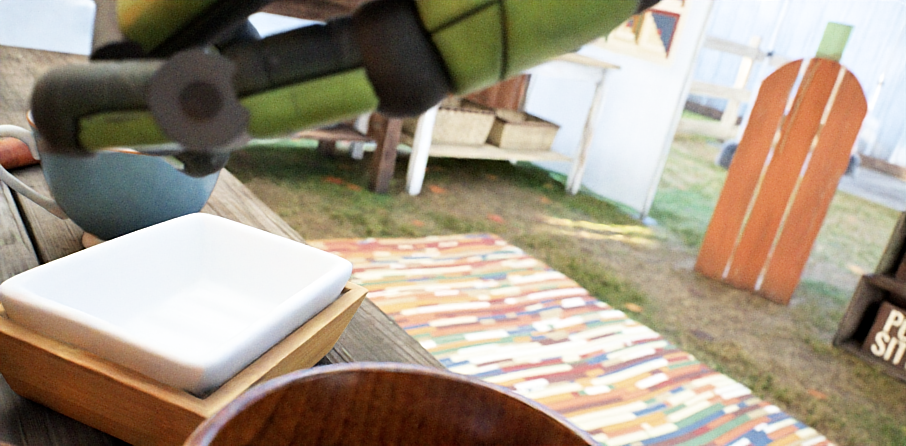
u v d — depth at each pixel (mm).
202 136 117
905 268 2507
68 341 237
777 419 1990
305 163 3345
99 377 229
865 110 2696
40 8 2749
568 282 2639
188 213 380
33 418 253
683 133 7348
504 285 2467
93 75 116
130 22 124
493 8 114
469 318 2151
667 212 4019
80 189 346
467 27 116
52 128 116
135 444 246
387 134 3057
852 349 2620
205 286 326
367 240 2578
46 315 234
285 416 148
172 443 236
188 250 324
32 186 448
